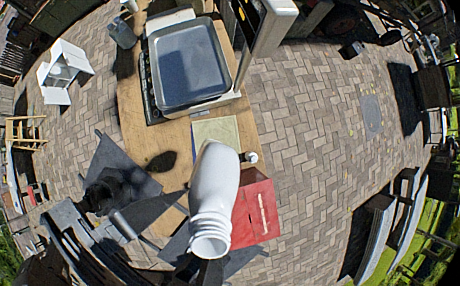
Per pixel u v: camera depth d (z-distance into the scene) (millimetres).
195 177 129
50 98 1039
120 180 539
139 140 578
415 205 661
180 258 540
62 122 1440
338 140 1443
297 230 1419
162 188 547
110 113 1447
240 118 580
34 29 929
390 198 1105
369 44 1478
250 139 578
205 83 473
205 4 591
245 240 372
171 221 571
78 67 1111
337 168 1433
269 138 1440
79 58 1209
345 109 1446
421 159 1434
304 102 1451
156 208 92
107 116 1444
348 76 1457
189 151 577
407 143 1439
